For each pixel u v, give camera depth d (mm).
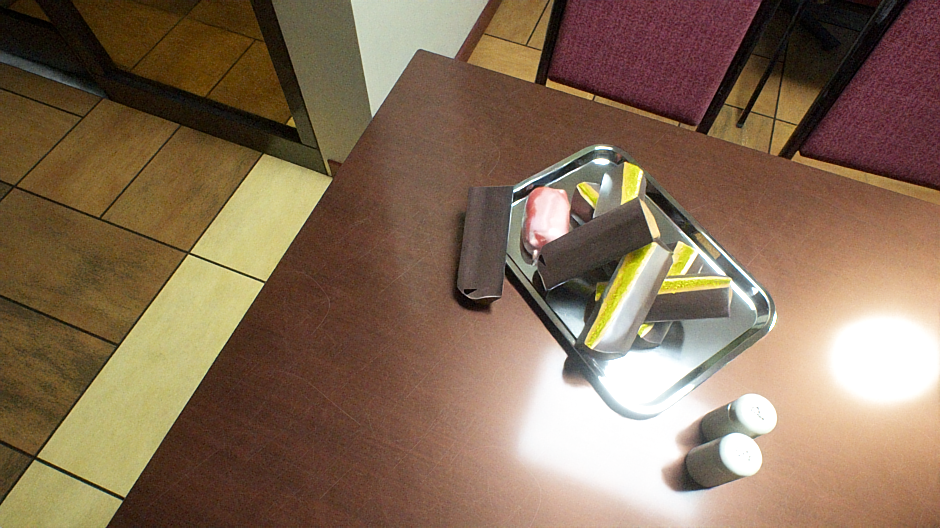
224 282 1495
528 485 572
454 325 654
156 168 1667
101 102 1783
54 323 1421
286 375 618
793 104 1896
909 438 610
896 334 670
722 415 560
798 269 708
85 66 1662
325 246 698
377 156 770
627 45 1062
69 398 1333
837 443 605
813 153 1091
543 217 680
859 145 1052
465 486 569
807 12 2060
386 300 666
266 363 623
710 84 1058
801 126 1077
